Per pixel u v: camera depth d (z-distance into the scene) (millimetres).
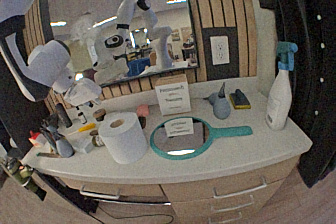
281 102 283
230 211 500
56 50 238
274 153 271
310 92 345
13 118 386
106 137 294
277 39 413
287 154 262
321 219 352
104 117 559
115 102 623
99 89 408
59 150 354
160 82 488
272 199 730
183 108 499
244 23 427
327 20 134
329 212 340
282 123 310
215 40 481
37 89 210
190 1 398
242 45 479
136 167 329
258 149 298
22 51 412
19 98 433
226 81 559
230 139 352
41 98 237
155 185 346
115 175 313
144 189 363
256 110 440
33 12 325
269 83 585
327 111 245
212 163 299
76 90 384
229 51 503
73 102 461
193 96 602
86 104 488
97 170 333
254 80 548
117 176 309
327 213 349
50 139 371
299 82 405
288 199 666
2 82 300
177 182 306
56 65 250
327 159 223
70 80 357
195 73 562
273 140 306
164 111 507
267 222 597
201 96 601
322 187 561
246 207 491
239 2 380
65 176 343
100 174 319
